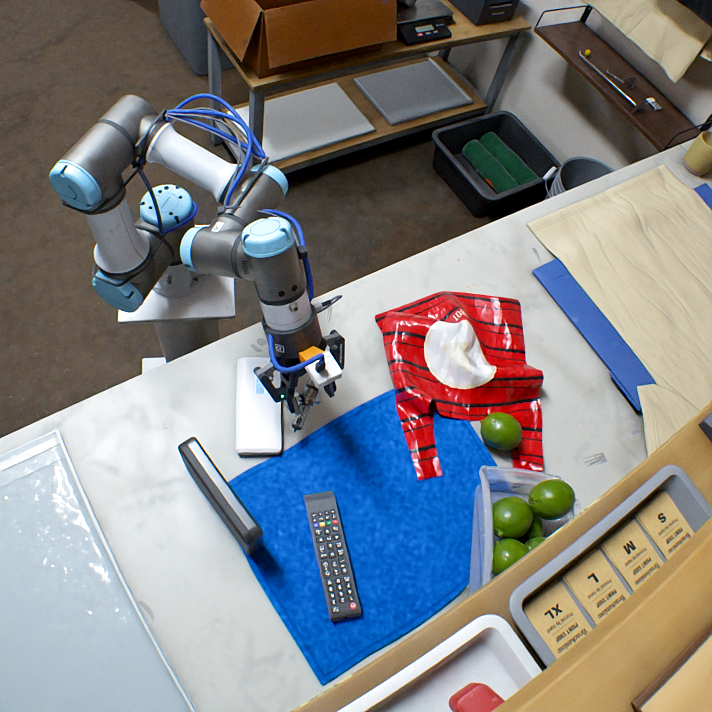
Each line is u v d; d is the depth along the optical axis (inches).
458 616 18.69
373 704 15.59
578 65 76.51
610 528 20.12
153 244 37.00
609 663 7.21
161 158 31.22
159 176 88.96
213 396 37.04
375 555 33.87
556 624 18.86
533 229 49.69
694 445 23.90
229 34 67.34
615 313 46.37
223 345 38.97
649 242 51.35
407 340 40.25
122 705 26.27
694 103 74.45
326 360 30.16
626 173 56.57
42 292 75.09
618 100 74.18
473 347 41.12
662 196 55.41
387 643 31.31
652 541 21.17
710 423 23.98
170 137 31.04
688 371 44.88
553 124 98.08
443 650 16.80
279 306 29.70
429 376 40.29
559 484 33.17
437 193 98.31
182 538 32.21
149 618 29.48
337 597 31.36
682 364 45.13
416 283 44.63
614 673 7.14
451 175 97.21
